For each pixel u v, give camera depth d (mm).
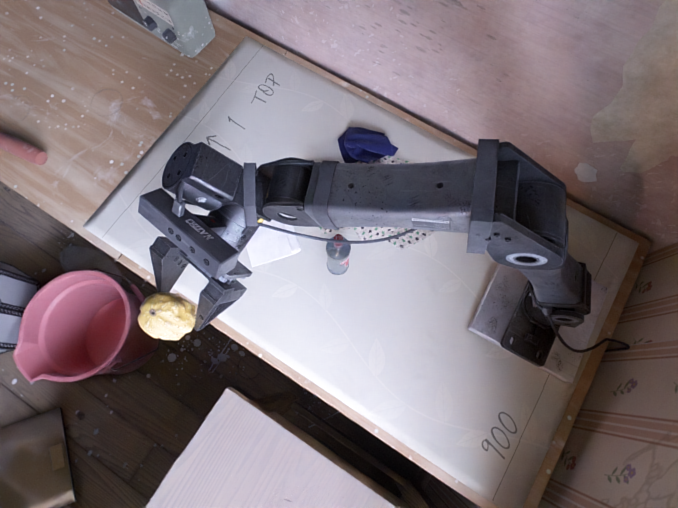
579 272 575
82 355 1465
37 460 1392
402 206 404
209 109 882
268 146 855
